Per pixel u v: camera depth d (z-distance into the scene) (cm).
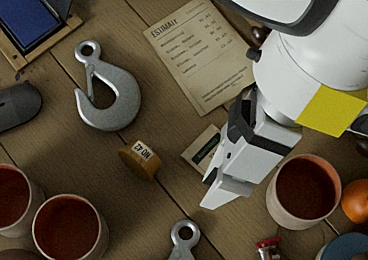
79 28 80.7
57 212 72.1
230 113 52.8
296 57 42.2
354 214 69.2
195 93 77.4
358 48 39.0
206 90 77.5
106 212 73.2
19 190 74.0
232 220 72.7
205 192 73.8
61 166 75.0
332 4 37.2
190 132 76.1
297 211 72.8
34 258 67.0
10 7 80.4
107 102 77.4
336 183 67.1
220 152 59.2
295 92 43.6
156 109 77.1
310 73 41.9
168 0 81.7
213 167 61.3
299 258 71.2
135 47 79.7
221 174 54.9
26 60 78.6
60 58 79.4
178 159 75.1
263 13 38.5
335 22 38.5
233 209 73.1
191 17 80.7
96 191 74.0
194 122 76.5
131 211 73.2
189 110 77.0
